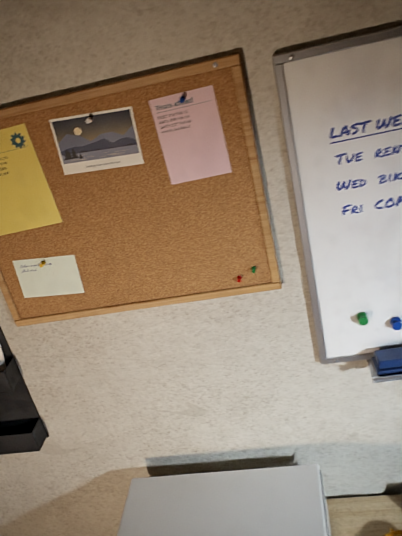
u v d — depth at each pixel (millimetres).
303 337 1109
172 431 1263
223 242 1023
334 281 1030
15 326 1181
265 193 984
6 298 1132
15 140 981
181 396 1214
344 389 1155
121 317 1139
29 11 893
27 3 888
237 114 916
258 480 1166
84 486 1380
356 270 1015
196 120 928
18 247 1079
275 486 1142
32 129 969
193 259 1046
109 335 1163
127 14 878
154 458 1308
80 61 919
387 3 829
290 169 943
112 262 1070
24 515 1457
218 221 1006
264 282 1050
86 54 913
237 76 885
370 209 960
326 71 868
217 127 929
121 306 1108
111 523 1430
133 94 921
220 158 952
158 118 934
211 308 1104
